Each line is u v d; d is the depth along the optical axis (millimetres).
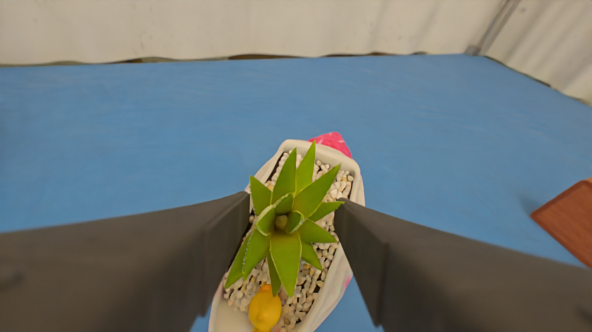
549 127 494
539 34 669
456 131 446
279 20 567
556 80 655
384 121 445
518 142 442
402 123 447
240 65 551
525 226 304
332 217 103
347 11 598
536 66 689
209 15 505
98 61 487
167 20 487
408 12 646
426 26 693
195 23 504
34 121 347
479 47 765
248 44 591
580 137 478
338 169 72
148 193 281
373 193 317
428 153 390
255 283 97
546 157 417
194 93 446
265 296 81
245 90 473
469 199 327
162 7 472
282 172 88
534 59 688
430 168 364
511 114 518
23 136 324
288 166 85
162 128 366
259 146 360
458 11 692
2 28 413
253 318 77
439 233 51
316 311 92
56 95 397
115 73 468
